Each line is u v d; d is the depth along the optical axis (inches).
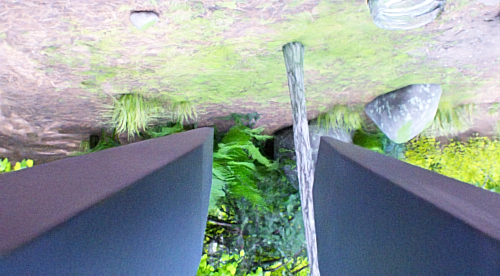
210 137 2.53
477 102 157.66
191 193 2.03
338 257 2.12
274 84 122.06
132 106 119.94
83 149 166.05
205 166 2.35
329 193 2.31
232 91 125.03
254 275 135.11
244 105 139.41
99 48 90.15
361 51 103.38
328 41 96.52
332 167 2.28
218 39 91.43
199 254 2.40
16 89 107.91
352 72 117.28
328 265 2.27
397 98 132.87
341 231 2.09
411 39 98.12
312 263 87.32
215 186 162.12
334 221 2.19
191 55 98.31
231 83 118.71
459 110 165.06
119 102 118.06
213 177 148.94
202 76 111.66
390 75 121.65
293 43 95.70
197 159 2.05
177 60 100.21
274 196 158.88
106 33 83.98
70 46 87.72
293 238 144.19
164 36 87.81
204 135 2.38
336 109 152.50
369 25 89.95
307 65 109.89
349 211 1.99
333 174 2.24
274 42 94.97
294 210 169.25
